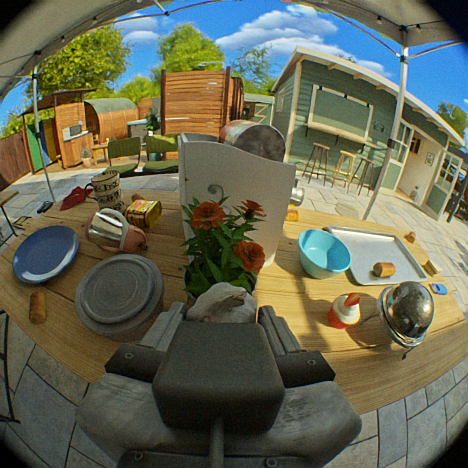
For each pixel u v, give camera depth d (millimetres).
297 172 3689
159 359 64
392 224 2329
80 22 524
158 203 567
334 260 451
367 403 173
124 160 3880
